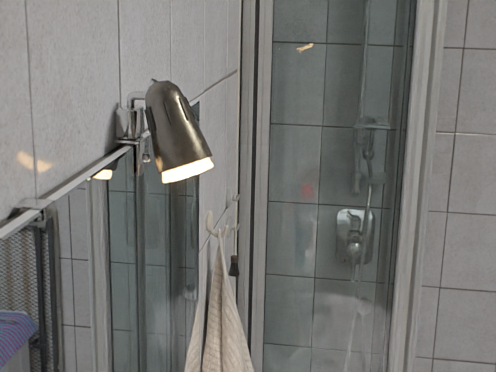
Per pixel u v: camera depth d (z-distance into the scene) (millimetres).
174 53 925
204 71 1120
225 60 1293
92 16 632
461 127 2199
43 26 534
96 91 653
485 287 2317
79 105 614
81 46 611
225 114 1327
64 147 587
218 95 1247
